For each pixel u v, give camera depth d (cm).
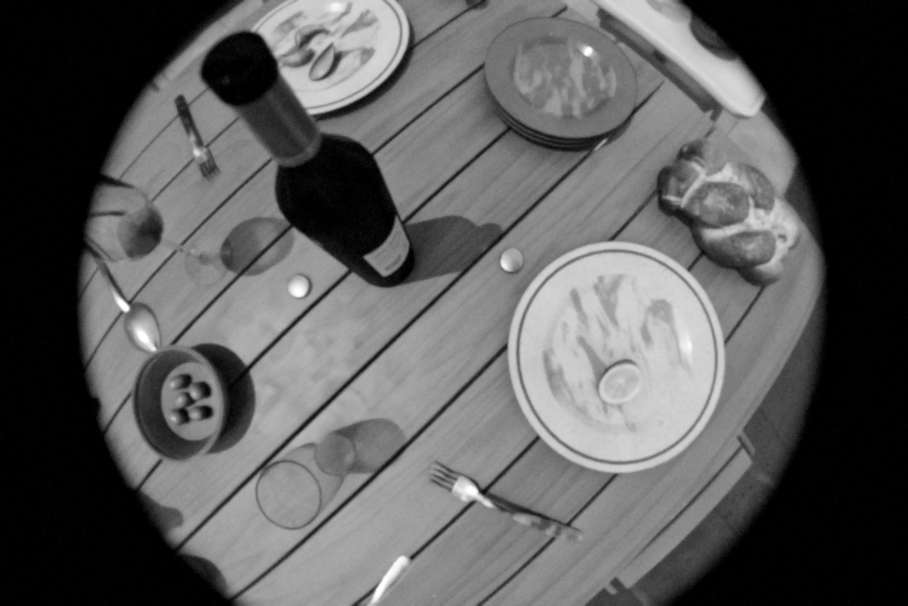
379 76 42.2
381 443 36.9
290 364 38.3
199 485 36.1
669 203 37.3
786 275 39.5
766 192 33.5
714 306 39.0
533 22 41.7
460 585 34.4
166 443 34.5
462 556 35.0
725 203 33.9
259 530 35.3
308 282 39.2
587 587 34.2
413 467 36.5
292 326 39.9
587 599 33.9
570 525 35.5
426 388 37.8
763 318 38.7
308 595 34.1
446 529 35.6
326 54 43.4
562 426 35.7
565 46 42.2
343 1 44.9
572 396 37.0
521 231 40.5
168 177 42.2
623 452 35.1
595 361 37.6
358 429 37.2
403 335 38.7
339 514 35.7
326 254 40.2
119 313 39.4
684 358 37.3
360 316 39.1
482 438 36.9
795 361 110.6
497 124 42.7
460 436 37.0
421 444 36.9
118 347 38.6
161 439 34.6
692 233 40.4
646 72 44.1
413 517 35.7
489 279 39.6
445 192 41.3
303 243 40.4
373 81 42.1
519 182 41.4
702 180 36.8
